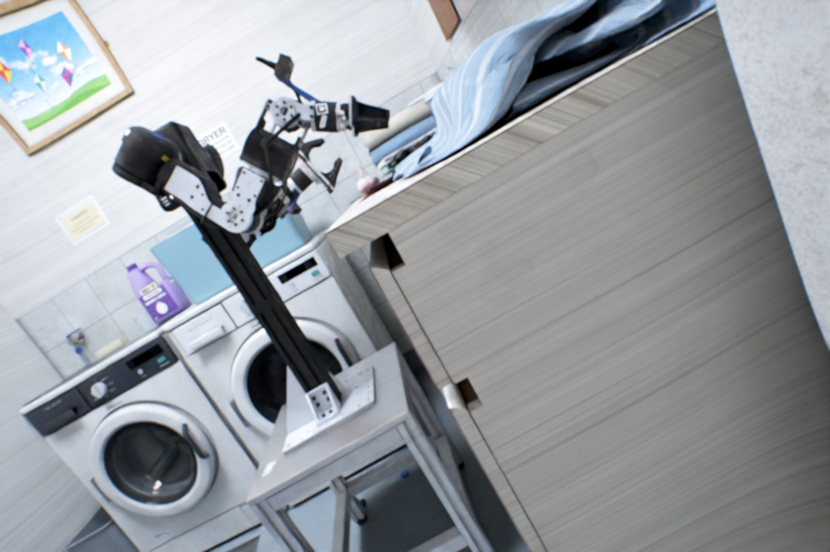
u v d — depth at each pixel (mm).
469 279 470
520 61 495
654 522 554
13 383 1957
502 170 450
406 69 2029
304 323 1567
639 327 497
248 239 1228
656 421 523
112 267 2101
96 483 1636
